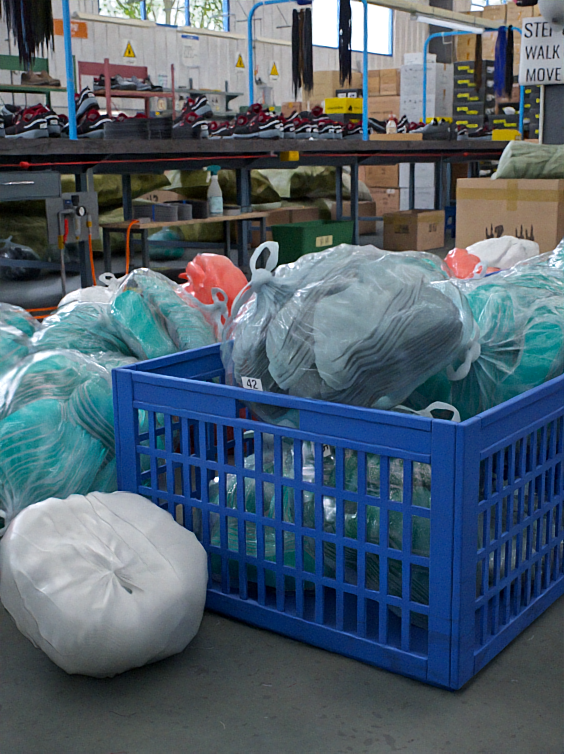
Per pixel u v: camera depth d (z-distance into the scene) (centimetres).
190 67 1269.4
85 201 461.8
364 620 134.5
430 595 127.0
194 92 1240.1
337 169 814.5
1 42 1034.2
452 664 126.9
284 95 1435.3
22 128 474.7
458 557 123.5
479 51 875.7
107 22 1101.4
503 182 410.5
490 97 912.3
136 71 941.8
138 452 154.9
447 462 122.0
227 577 148.4
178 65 1248.8
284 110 1131.5
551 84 444.0
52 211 446.7
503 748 116.9
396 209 1073.6
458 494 121.9
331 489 133.8
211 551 149.4
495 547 132.0
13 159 445.1
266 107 1325.7
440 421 121.7
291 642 143.1
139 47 1193.6
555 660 136.9
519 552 138.9
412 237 696.5
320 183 877.7
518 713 124.1
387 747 117.5
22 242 614.5
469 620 127.4
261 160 589.8
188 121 569.1
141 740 119.6
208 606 151.4
